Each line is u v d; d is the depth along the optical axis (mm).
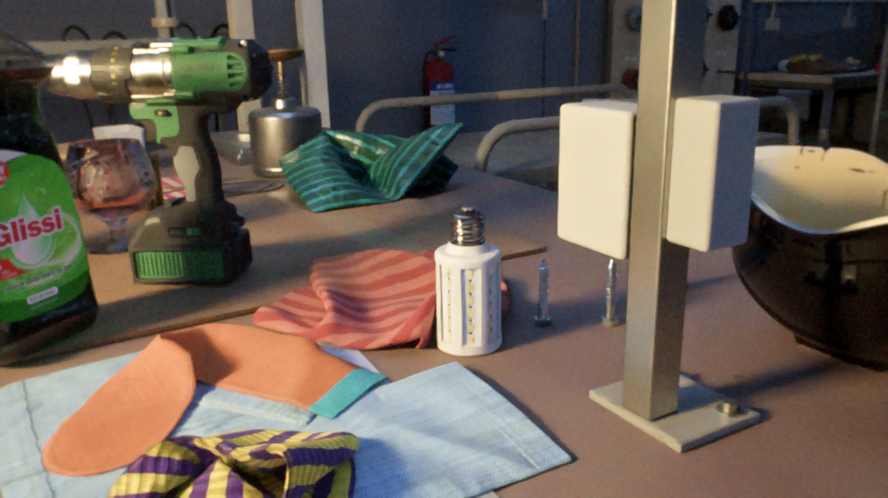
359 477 408
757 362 545
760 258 529
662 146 409
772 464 419
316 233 891
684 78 402
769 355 556
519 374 533
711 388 508
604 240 463
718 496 392
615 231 453
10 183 538
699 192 395
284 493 356
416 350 576
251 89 662
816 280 491
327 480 399
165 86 665
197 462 383
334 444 401
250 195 1103
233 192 1140
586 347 576
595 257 797
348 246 835
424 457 426
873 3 5308
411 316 575
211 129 3229
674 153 406
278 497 383
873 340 489
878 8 5237
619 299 675
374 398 494
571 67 4113
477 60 3807
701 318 628
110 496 361
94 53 670
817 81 4275
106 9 2923
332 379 505
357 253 747
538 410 483
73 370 545
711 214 393
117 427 459
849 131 5070
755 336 590
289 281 723
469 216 547
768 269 525
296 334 593
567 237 495
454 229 551
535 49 3967
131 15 2972
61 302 585
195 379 501
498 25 3820
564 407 486
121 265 782
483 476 407
